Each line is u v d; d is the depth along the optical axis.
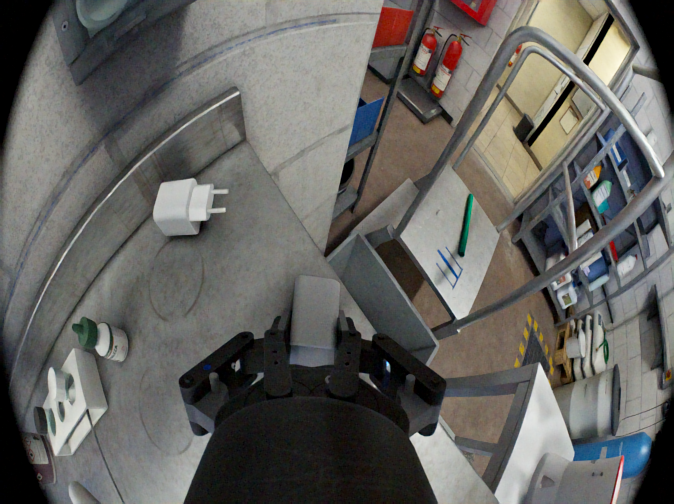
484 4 0.943
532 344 1.311
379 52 0.512
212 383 0.083
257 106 0.242
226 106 0.193
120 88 0.092
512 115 3.002
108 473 0.072
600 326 0.967
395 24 0.476
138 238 0.175
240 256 0.197
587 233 0.942
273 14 0.166
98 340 0.097
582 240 0.995
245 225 0.209
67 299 0.104
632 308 0.648
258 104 0.241
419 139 1.765
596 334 0.973
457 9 1.266
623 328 0.754
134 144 0.136
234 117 0.211
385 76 1.918
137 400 0.124
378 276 0.855
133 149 0.138
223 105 0.189
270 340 0.123
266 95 0.241
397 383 0.108
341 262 0.917
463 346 1.183
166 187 0.164
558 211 1.184
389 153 1.603
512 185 1.980
